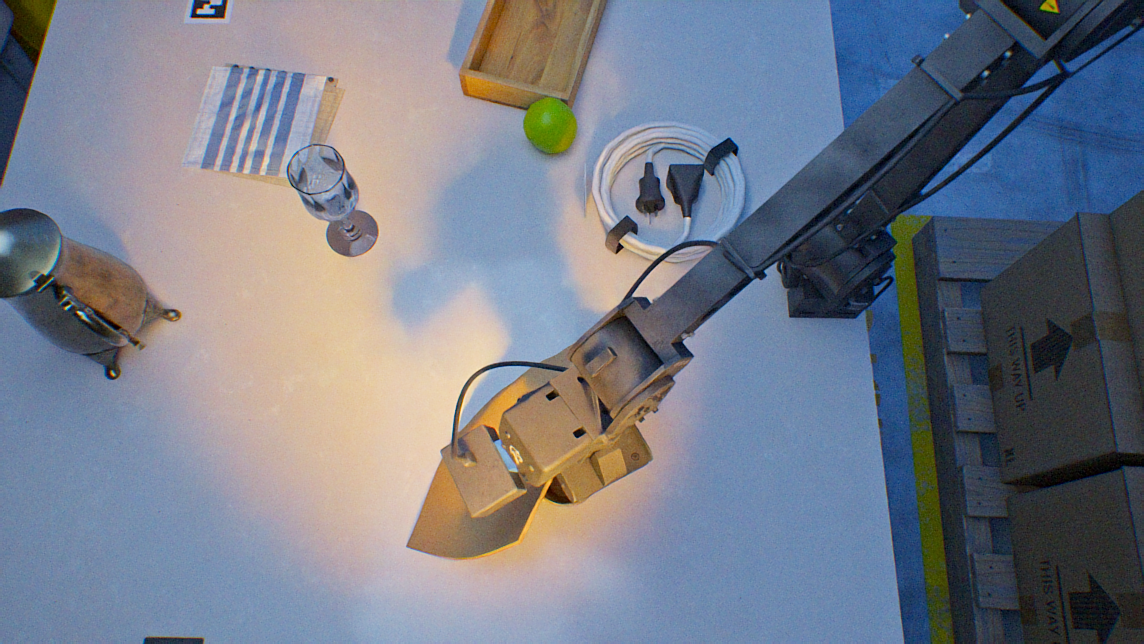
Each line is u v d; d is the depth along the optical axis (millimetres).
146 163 1081
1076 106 1989
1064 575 1339
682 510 929
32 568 901
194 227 1049
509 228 1052
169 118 1106
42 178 1072
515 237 1047
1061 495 1359
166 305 1011
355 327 1003
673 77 1136
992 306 1624
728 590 899
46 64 1135
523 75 1122
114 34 1153
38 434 953
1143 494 1197
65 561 904
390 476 940
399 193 1068
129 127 1100
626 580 902
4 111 1280
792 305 997
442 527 882
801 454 952
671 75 1137
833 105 1122
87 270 862
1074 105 1990
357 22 1164
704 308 595
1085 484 1297
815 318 1012
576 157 1090
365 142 1095
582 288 1023
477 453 702
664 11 1176
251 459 945
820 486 940
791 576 905
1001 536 1630
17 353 988
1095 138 1958
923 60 533
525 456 659
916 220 1876
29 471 938
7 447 948
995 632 1474
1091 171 1926
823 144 1100
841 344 1000
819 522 925
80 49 1144
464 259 1036
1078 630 1295
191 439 953
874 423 966
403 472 941
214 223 1051
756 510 929
